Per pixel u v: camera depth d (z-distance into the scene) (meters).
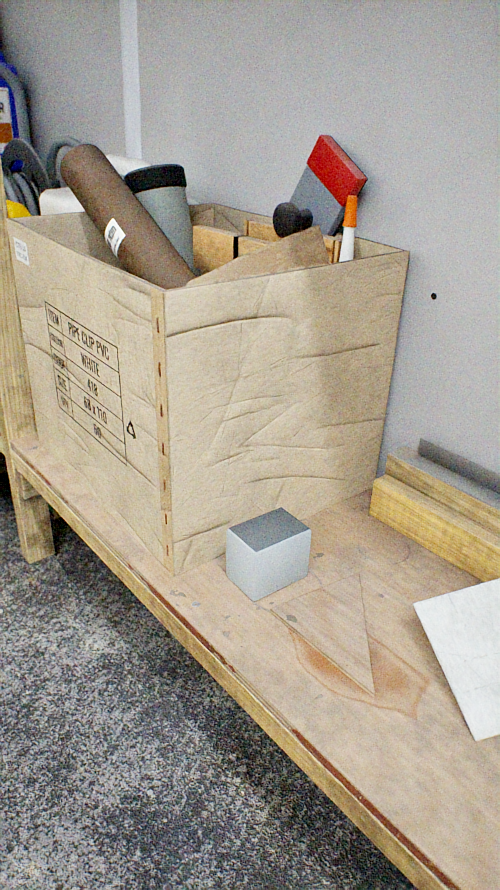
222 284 0.521
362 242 0.687
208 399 0.563
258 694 0.513
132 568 0.645
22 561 0.966
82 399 0.686
